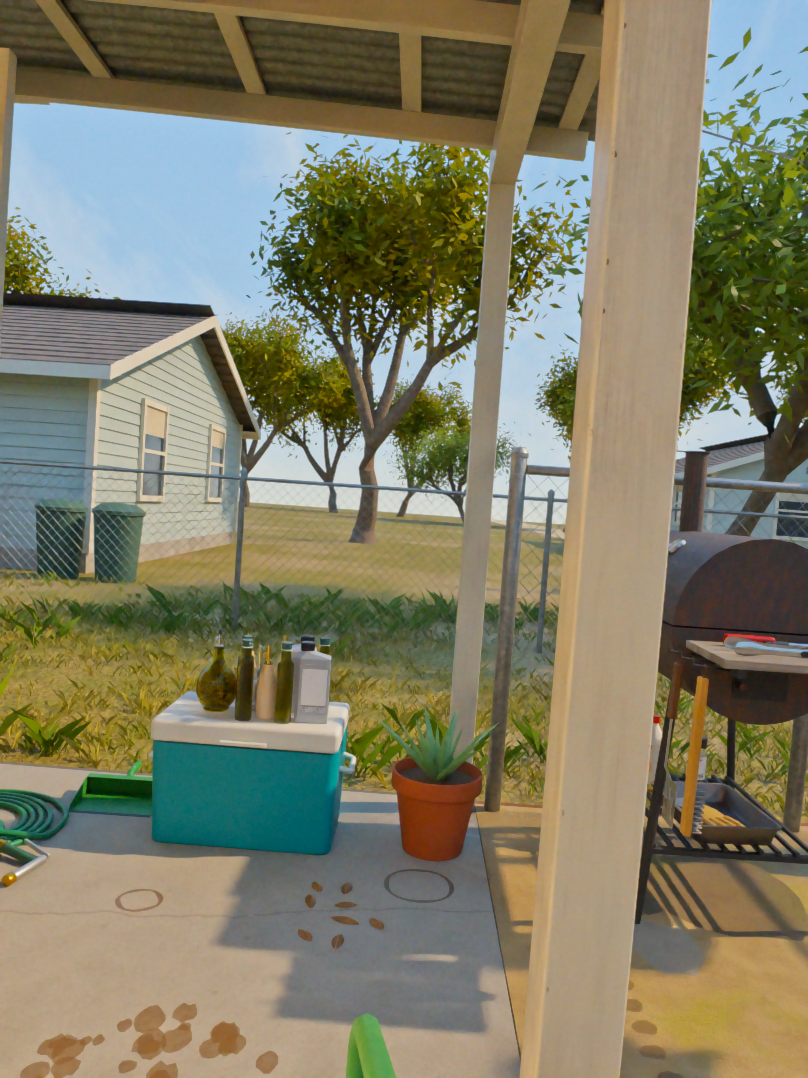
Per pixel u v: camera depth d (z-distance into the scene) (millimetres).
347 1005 1669
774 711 2017
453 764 2352
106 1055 1465
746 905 2228
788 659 1778
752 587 2004
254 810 2361
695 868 2450
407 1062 1508
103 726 3417
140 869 2200
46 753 3145
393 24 2079
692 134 763
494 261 2688
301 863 2310
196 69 2656
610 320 772
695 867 2457
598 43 2072
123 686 4272
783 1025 1690
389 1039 1570
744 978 1862
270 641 5892
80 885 2086
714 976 1863
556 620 7760
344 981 1753
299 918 2005
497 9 2072
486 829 2646
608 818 796
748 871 2451
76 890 2059
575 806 796
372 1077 423
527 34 1818
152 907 2004
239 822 2365
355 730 3768
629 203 767
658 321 772
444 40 2332
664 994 1779
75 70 2744
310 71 2582
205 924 1944
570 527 837
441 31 2084
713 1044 1614
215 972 1751
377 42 2361
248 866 2267
